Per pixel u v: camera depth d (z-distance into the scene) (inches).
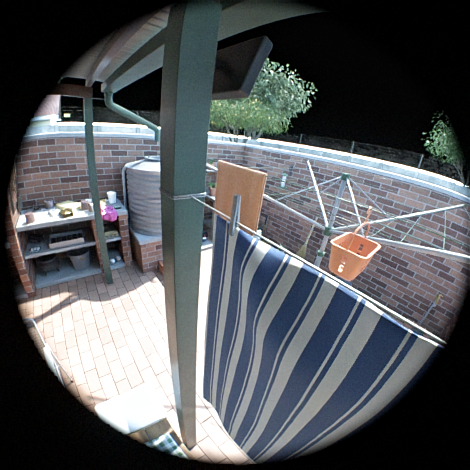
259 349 13.36
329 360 9.29
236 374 17.38
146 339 77.78
